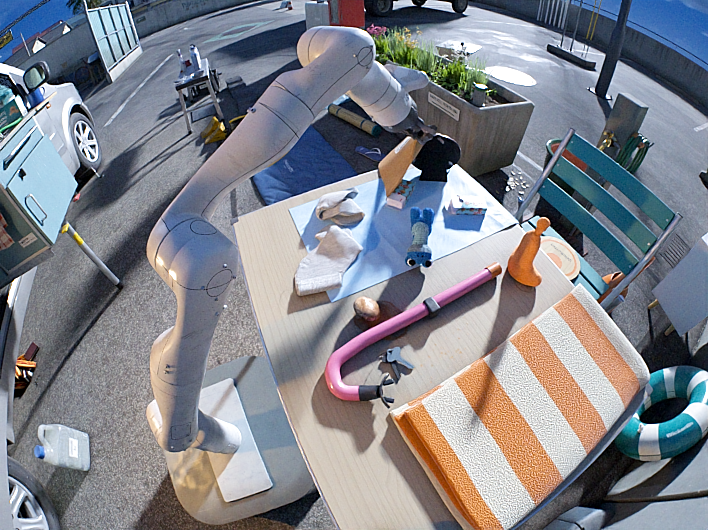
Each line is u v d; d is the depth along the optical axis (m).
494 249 0.607
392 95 0.418
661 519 0.361
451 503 0.322
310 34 0.316
